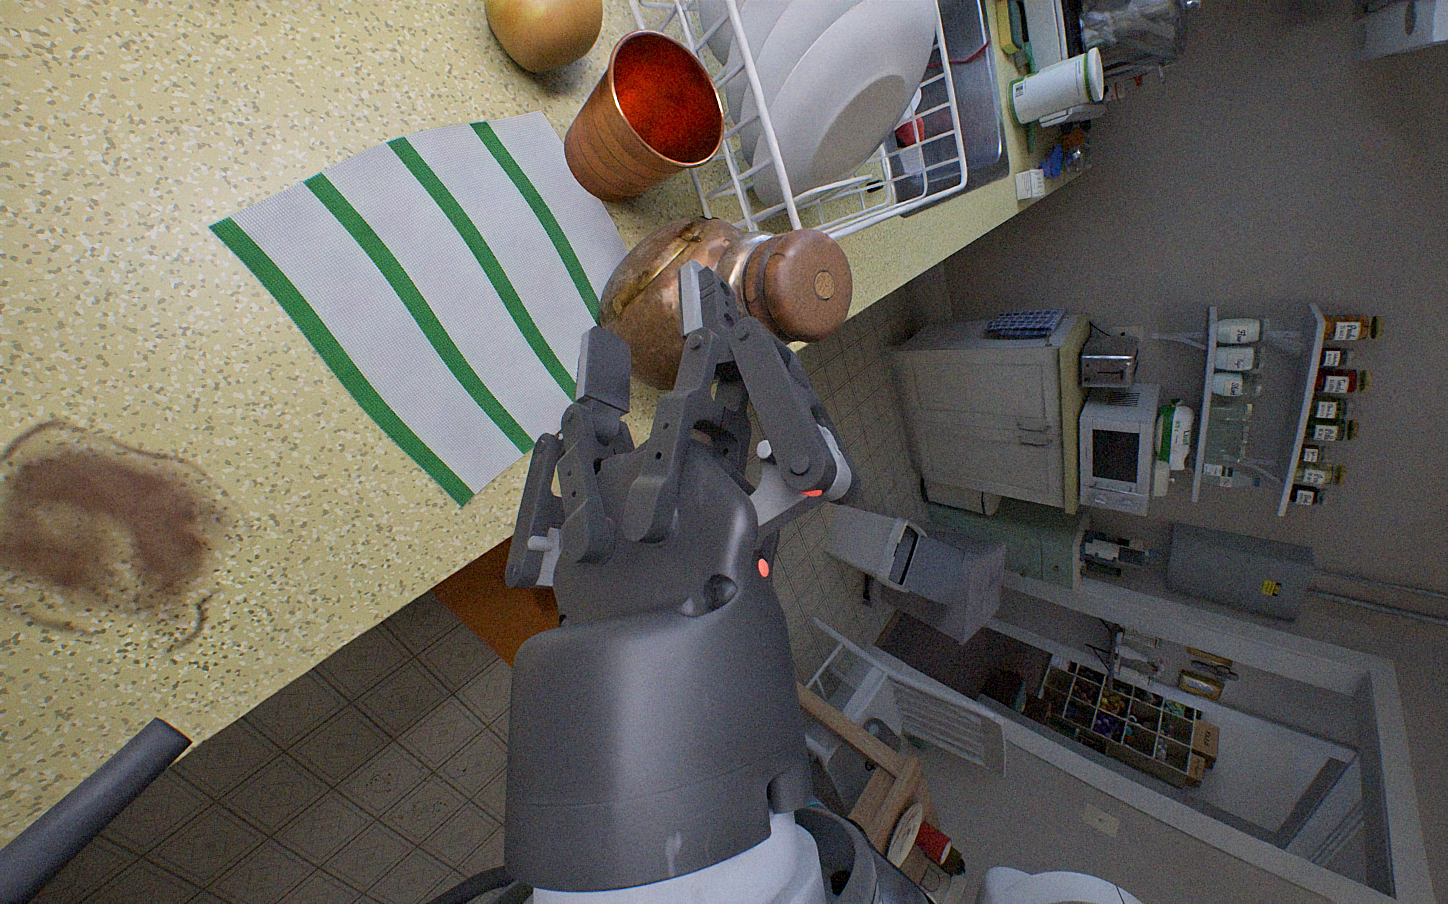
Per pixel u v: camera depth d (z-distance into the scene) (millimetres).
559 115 285
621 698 80
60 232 134
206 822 643
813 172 347
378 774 866
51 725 136
